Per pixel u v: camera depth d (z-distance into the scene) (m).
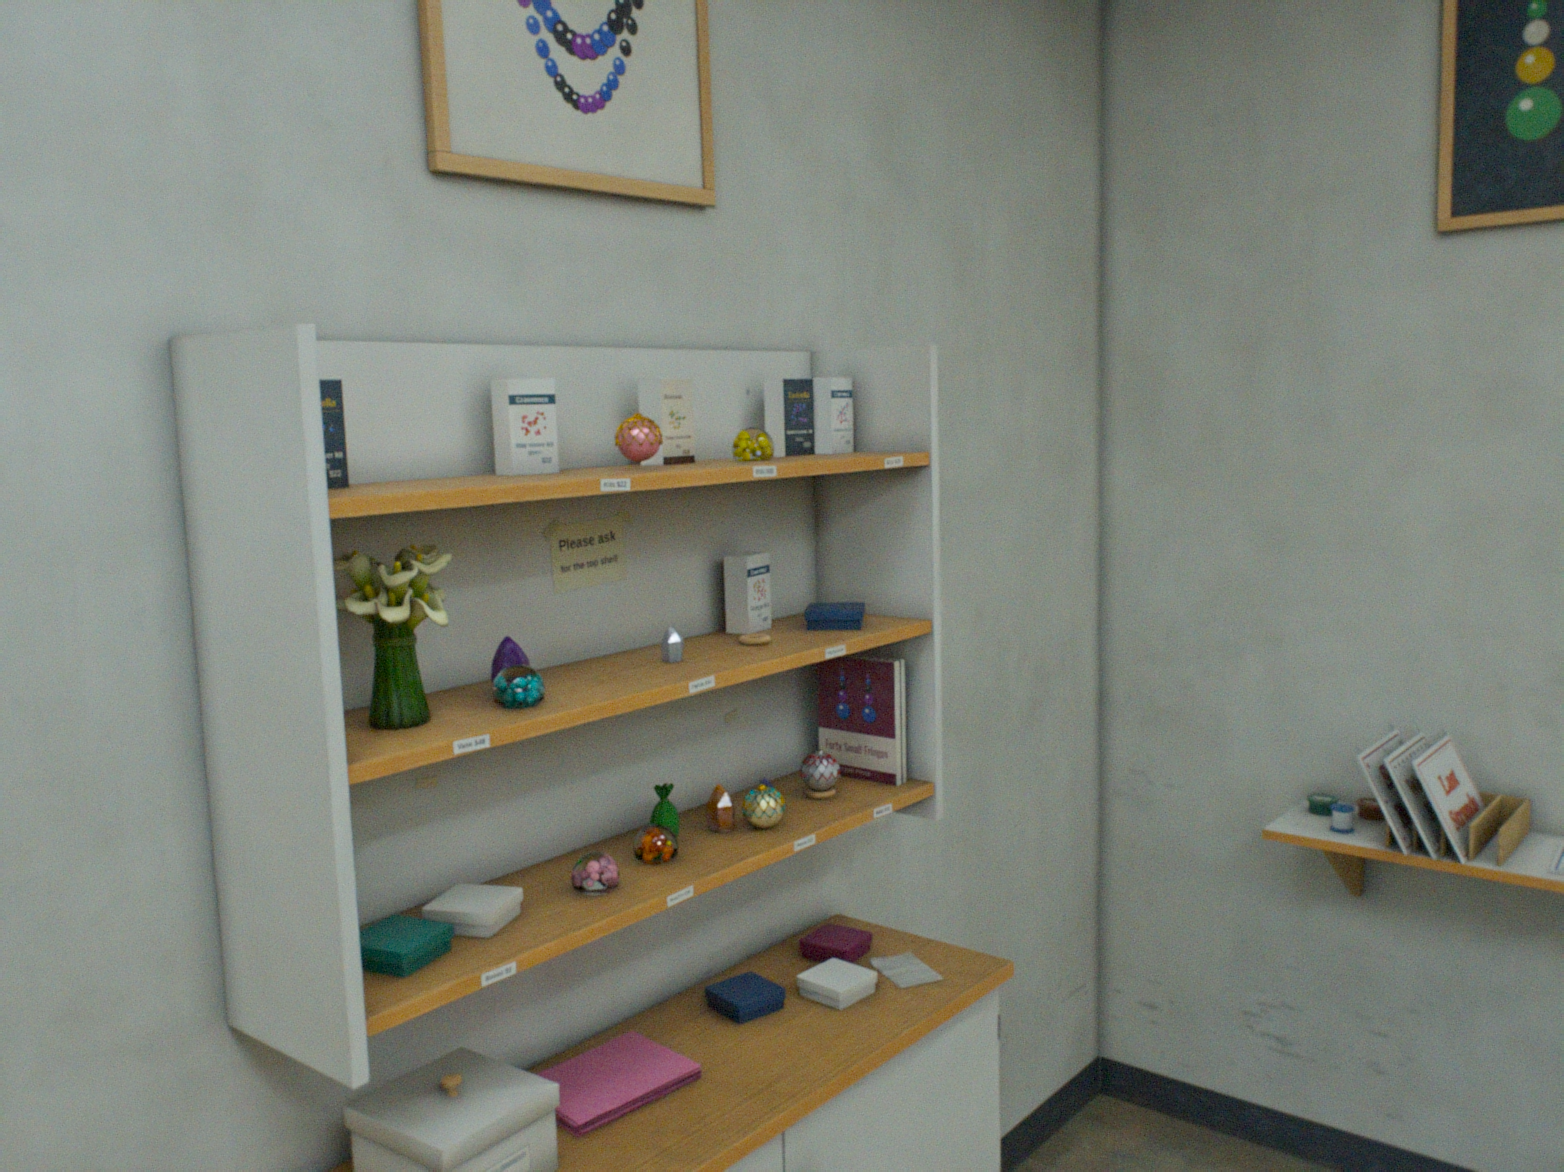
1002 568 3.042
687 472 1.845
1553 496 2.758
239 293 1.612
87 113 1.466
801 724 2.485
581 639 2.052
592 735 2.082
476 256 1.875
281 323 1.656
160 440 1.550
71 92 1.452
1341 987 3.156
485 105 1.851
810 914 2.566
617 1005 2.180
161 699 1.569
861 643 2.185
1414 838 2.742
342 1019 1.483
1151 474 3.302
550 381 1.866
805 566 2.465
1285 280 3.045
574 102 1.973
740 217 2.291
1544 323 2.732
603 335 2.067
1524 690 2.835
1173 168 3.177
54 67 1.437
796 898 2.529
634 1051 2.029
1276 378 3.084
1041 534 3.172
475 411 1.873
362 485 1.680
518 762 1.971
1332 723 3.096
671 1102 1.914
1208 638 3.260
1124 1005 3.524
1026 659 3.154
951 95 2.764
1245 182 3.075
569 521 2.018
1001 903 3.134
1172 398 3.246
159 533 1.555
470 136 1.835
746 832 2.127
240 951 1.614
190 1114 1.629
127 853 1.550
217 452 1.509
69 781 1.495
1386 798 2.771
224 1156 1.666
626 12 2.040
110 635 1.520
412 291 1.798
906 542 2.357
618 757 2.128
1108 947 3.533
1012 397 3.029
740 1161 1.841
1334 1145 3.208
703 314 2.235
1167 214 3.200
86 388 1.483
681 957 2.292
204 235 1.575
